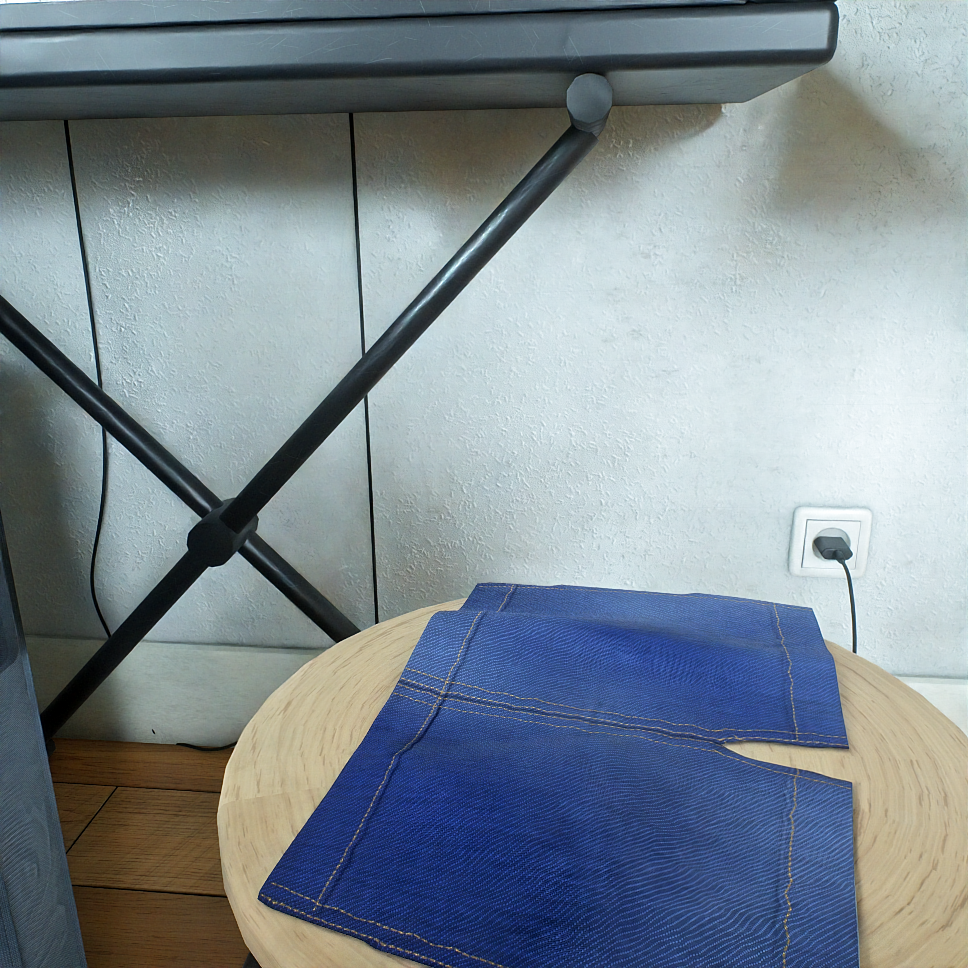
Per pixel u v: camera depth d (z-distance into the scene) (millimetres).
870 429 948
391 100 728
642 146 886
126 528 1082
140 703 1142
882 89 847
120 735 1161
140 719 1150
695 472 983
